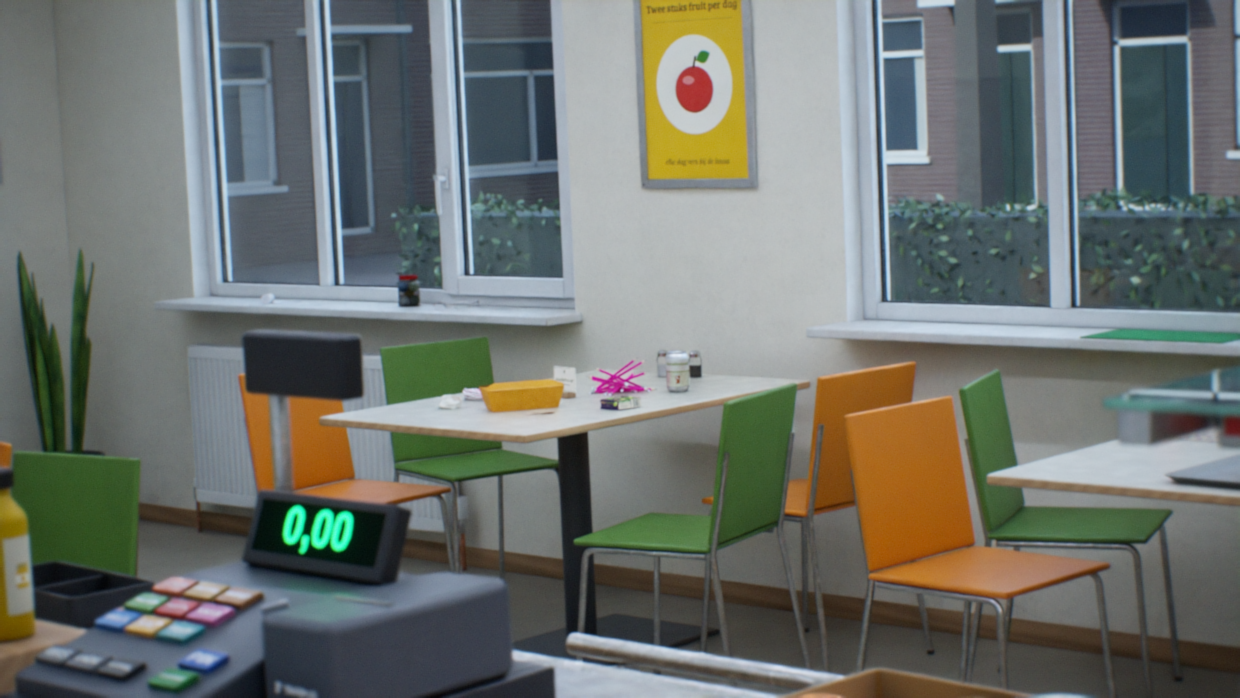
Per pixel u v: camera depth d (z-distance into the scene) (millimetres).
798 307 7150
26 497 5508
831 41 6963
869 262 7048
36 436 9528
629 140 7530
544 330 7869
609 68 7554
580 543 6121
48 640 2767
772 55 7114
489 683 2392
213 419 8938
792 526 7255
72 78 9474
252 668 2311
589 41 7599
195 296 9100
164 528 9248
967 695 2439
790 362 7193
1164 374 6346
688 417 7489
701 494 7486
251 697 2310
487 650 2388
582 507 6800
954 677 6385
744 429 5972
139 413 9409
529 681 2428
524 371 7951
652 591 7659
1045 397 6603
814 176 7058
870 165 7008
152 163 9183
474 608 2372
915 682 2488
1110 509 6212
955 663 6539
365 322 8456
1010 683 6293
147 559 8609
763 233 7209
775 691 6322
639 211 7534
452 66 8138
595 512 7802
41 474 5486
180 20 8997
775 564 7315
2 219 9372
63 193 9582
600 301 7687
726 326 7345
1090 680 6285
